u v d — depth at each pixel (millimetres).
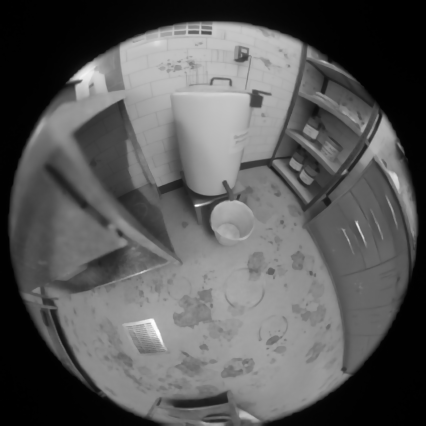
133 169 722
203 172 556
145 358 479
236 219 891
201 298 733
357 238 443
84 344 345
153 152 693
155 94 362
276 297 729
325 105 324
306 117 730
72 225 131
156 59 155
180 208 1011
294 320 638
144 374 383
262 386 348
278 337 589
